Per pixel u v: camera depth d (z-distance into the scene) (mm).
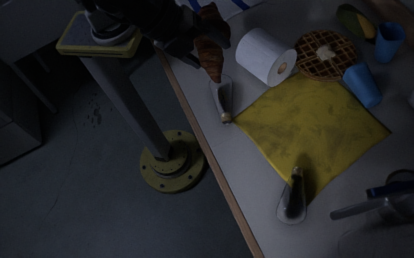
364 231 645
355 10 861
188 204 1687
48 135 2094
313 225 674
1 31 1516
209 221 1622
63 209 1807
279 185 733
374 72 825
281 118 813
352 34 899
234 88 885
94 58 1009
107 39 872
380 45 782
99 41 881
